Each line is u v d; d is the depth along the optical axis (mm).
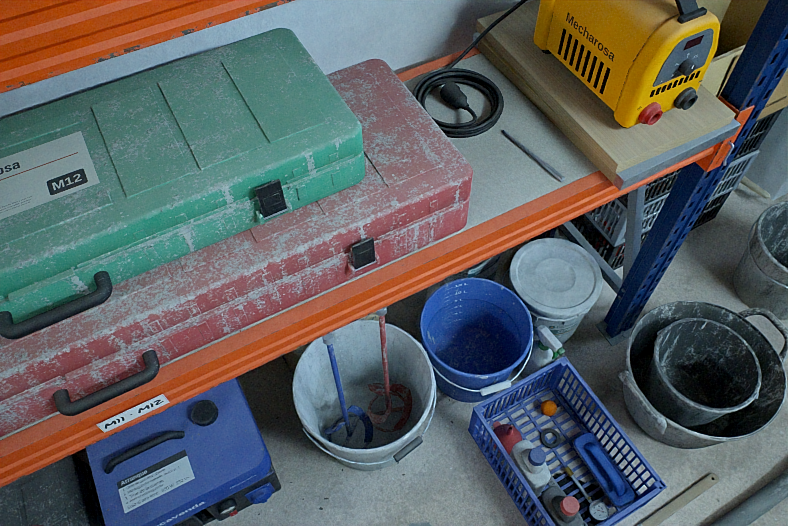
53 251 772
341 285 1029
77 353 834
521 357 1633
